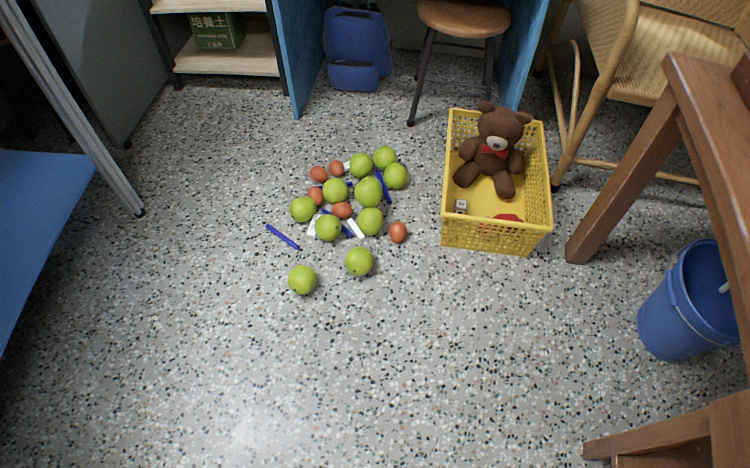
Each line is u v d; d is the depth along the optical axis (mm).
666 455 654
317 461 806
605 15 840
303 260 1062
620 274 1030
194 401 867
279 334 957
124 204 1079
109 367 900
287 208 1147
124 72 1186
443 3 1076
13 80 1270
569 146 1026
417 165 1227
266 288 1020
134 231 1110
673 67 568
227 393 880
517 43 1132
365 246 1083
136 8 1167
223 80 1460
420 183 1191
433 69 1476
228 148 1272
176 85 1411
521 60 1063
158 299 1000
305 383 896
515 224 925
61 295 999
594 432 821
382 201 1158
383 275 1039
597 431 822
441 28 1014
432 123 1322
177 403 863
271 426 844
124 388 875
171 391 877
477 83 1435
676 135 643
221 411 858
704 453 647
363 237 1073
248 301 1001
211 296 1007
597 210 885
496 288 1017
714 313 866
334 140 1283
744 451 348
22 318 958
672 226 1110
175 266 1051
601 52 863
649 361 901
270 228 1099
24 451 773
